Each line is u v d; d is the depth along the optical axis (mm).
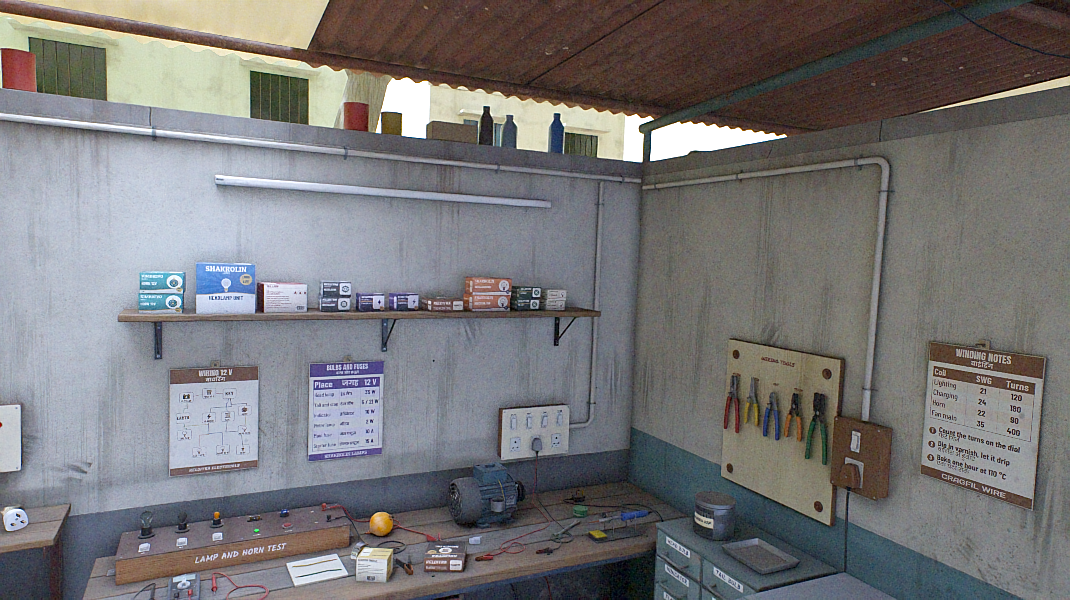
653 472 2839
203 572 2029
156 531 2126
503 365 2691
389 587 1969
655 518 2551
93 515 2120
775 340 2237
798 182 2152
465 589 2085
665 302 2763
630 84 2599
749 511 2346
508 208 2643
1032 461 1556
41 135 1984
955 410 1707
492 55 2297
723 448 2431
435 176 2503
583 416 2876
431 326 2545
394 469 2529
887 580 1885
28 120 1953
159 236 2132
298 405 2358
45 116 1985
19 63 1961
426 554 2085
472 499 2373
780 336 2218
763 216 2284
